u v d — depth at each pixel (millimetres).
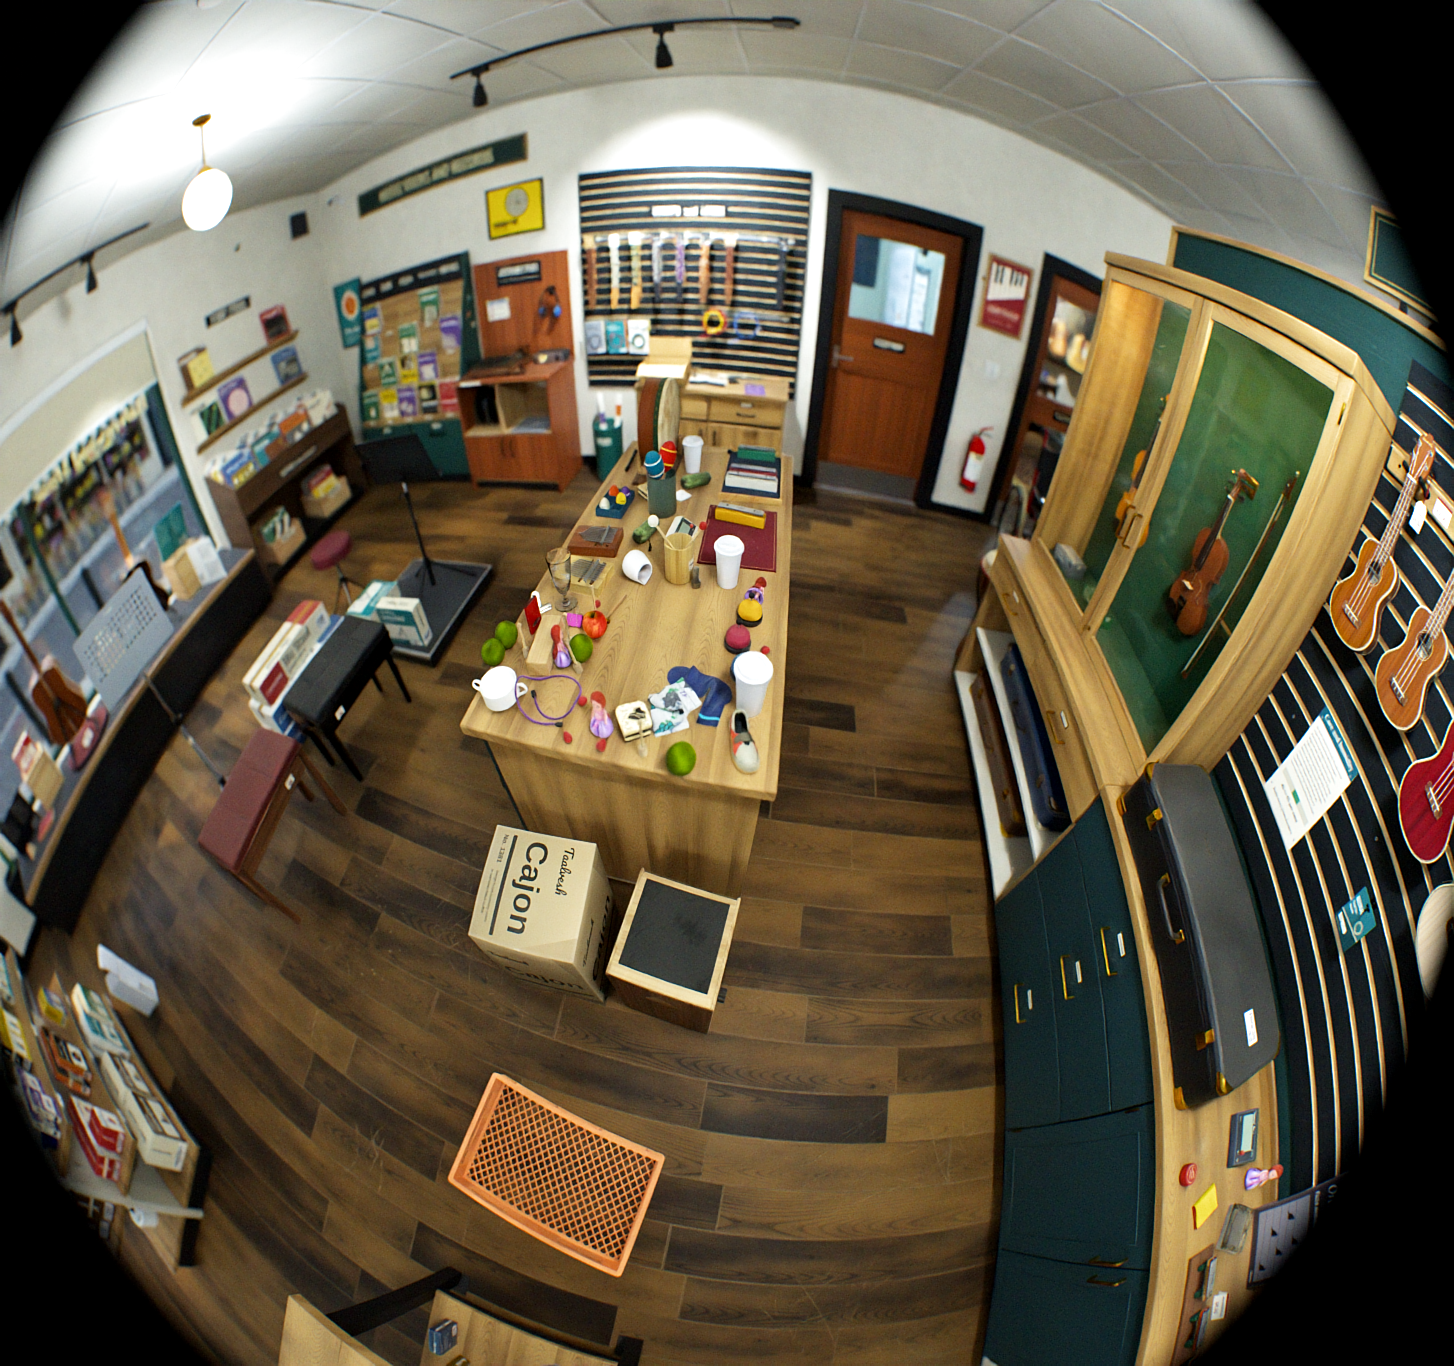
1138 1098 522
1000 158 1941
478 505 3691
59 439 877
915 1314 616
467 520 3532
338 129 1483
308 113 1089
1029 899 1298
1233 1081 309
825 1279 771
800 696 2398
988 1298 581
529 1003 1411
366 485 3938
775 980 1508
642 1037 1366
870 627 2754
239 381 2473
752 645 1396
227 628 2422
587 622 1362
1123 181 1548
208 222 830
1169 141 771
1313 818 444
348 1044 1163
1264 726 689
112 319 1031
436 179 2568
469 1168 973
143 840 1402
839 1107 1188
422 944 1496
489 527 3447
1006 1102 1018
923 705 2361
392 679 2399
